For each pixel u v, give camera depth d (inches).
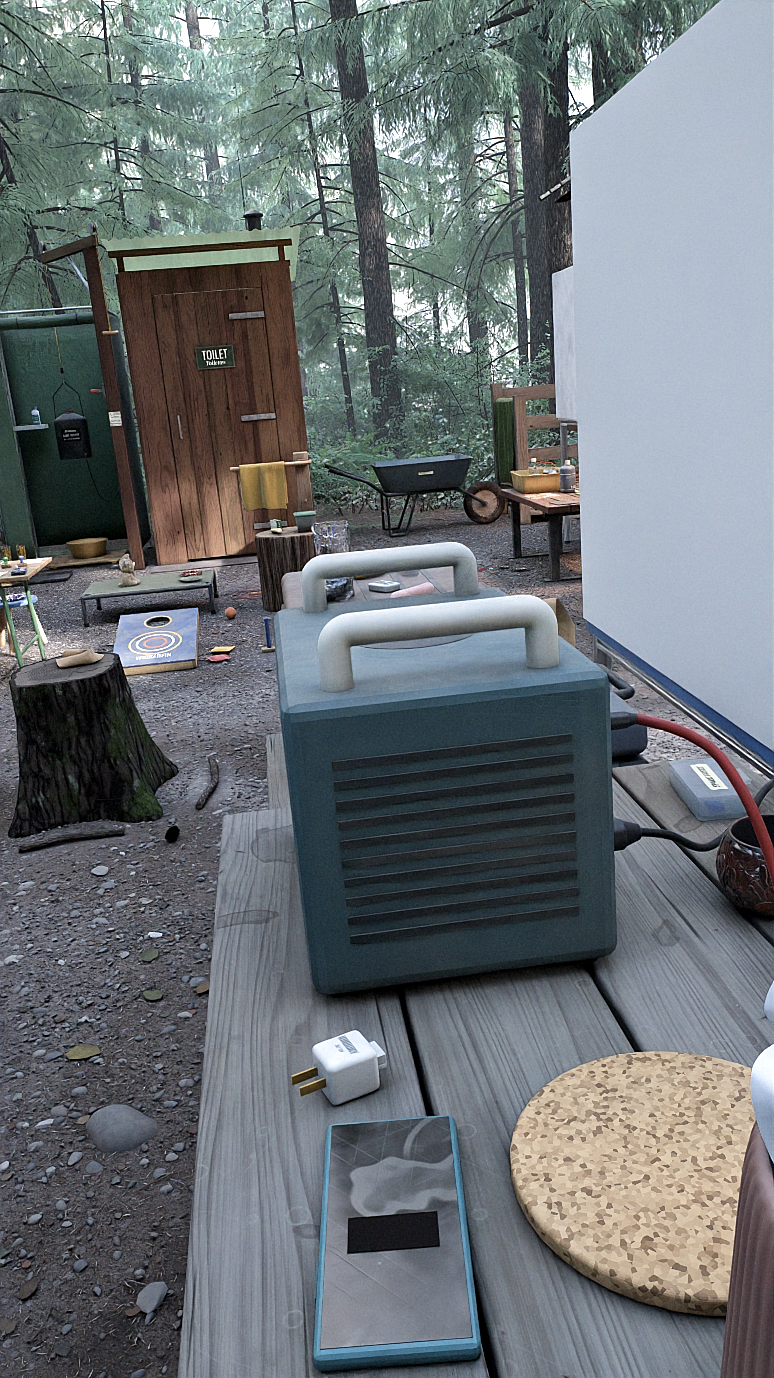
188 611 217.15
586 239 77.76
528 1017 28.00
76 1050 83.22
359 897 28.14
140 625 212.41
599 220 74.45
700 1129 22.76
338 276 686.48
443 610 27.31
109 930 101.79
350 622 27.07
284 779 92.10
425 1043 27.28
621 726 29.26
